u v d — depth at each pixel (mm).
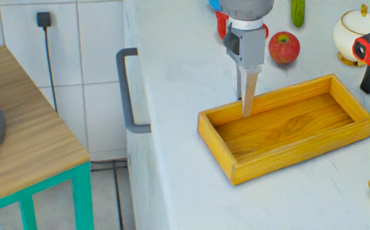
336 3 1743
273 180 1273
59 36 2000
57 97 2140
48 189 2245
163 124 1337
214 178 1255
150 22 1570
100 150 2336
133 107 1855
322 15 1694
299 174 1293
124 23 1939
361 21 1498
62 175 1238
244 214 1204
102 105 2211
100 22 2008
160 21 1579
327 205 1248
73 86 2130
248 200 1229
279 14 1670
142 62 1470
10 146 1238
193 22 1595
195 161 1279
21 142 1249
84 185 1290
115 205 2237
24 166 1209
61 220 2163
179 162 1271
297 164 1311
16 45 1978
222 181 1252
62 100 2153
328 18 1689
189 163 1273
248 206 1219
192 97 1406
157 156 1289
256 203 1226
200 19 1607
